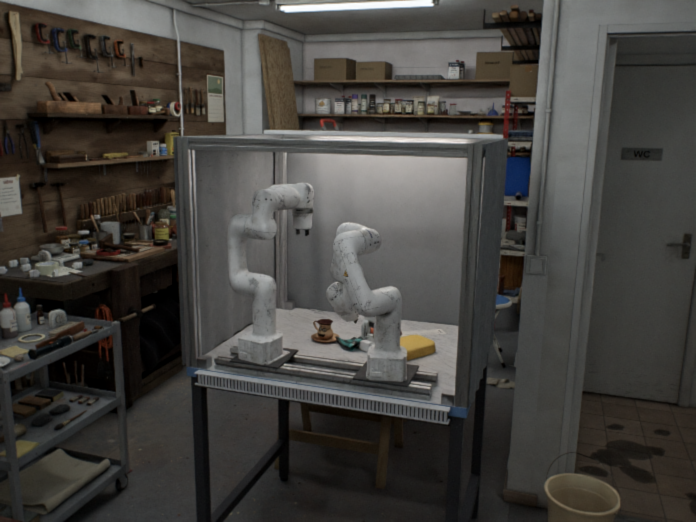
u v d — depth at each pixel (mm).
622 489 3039
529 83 4904
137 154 4613
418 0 4492
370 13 5423
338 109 6481
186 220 2096
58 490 2713
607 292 3969
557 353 2725
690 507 2903
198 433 2255
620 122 3757
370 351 2031
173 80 4963
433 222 2647
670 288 3850
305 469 3172
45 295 3232
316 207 2789
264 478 3087
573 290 2652
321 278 2846
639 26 2387
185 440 3441
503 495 2932
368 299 1909
